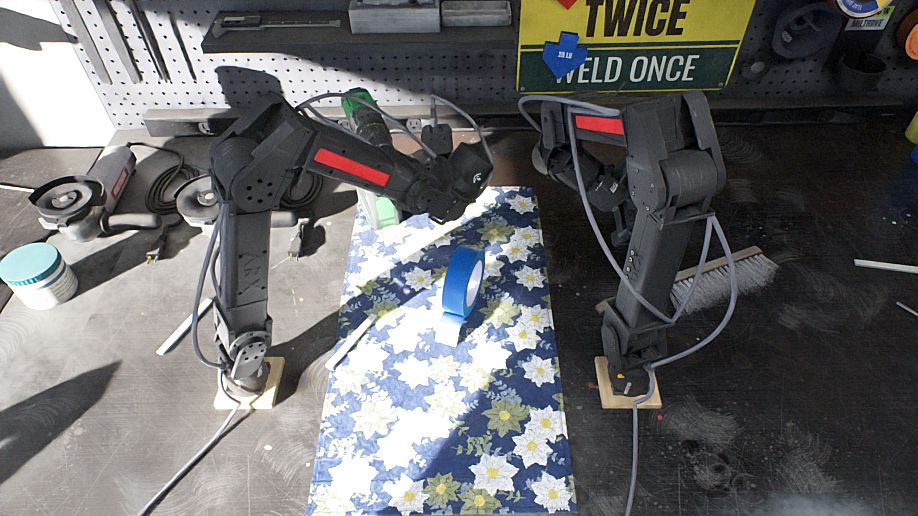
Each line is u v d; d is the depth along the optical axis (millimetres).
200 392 940
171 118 1345
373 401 922
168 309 1050
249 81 1324
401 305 1046
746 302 1050
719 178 663
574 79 1331
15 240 1237
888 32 1273
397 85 1337
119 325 1028
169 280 1094
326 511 812
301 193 1251
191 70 1325
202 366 972
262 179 682
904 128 1381
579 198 1233
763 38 1281
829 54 1304
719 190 675
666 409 914
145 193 1254
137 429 899
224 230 701
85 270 1112
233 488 839
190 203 1088
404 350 983
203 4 1201
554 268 1106
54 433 897
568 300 1056
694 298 1029
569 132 780
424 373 954
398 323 1020
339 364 967
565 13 1224
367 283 1080
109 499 831
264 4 1203
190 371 966
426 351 981
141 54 1275
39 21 1242
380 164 791
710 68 1319
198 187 1117
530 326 1014
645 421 901
